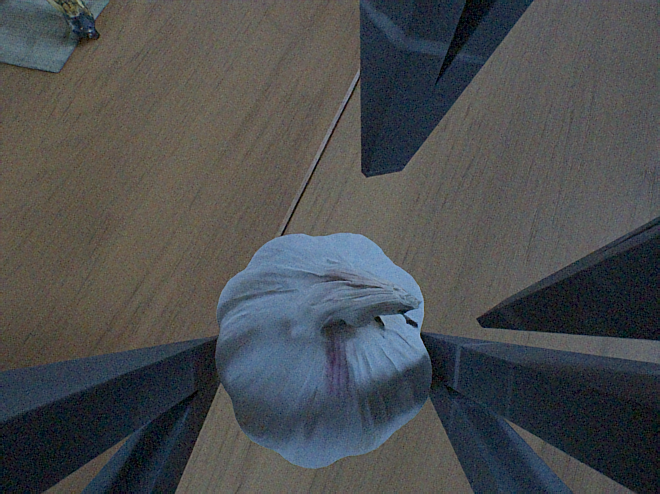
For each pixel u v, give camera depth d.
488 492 0.075
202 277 0.168
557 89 0.187
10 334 0.165
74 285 0.170
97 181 0.185
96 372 0.062
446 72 0.064
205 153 0.186
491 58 0.194
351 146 0.183
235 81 0.198
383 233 0.170
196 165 0.184
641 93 0.184
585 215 0.167
